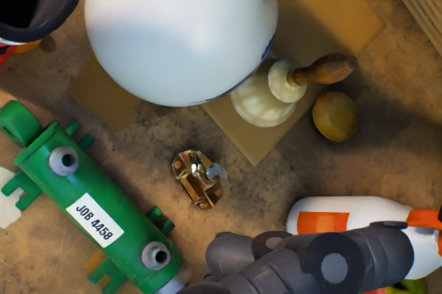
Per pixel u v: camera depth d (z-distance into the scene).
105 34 0.595
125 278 0.690
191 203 0.731
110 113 0.704
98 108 0.700
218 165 0.696
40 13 0.445
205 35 0.555
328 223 0.690
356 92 0.820
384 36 0.841
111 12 0.581
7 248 0.657
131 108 0.713
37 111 0.677
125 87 0.634
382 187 0.825
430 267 0.642
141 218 0.651
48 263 0.671
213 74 0.590
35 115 0.676
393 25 0.848
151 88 0.608
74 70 0.693
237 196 0.752
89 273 0.685
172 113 0.730
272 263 0.227
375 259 0.237
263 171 0.766
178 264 0.658
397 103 0.842
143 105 0.718
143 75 0.596
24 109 0.617
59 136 0.625
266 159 0.768
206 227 0.736
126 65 0.597
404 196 0.836
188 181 0.713
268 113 0.751
